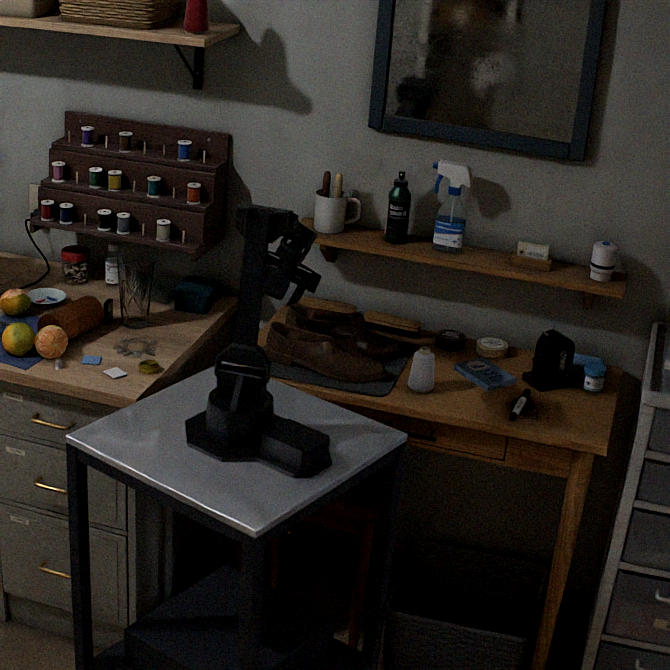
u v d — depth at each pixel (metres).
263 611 2.579
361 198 2.871
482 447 2.576
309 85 2.800
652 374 2.517
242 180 2.941
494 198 2.777
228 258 3.033
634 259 2.734
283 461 2.225
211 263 3.053
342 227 2.837
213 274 3.063
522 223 2.780
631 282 2.757
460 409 2.568
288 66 2.797
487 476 3.058
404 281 2.921
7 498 2.768
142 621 2.509
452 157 2.768
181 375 2.797
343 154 2.842
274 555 2.886
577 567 3.084
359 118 2.797
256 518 2.072
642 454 2.458
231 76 2.846
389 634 2.848
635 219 2.698
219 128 2.906
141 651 2.468
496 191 2.769
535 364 2.697
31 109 3.033
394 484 2.414
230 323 3.103
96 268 3.157
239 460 2.240
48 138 3.051
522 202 2.761
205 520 2.109
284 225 2.211
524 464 2.562
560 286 2.680
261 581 2.103
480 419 2.533
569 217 2.742
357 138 2.817
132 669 2.510
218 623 2.527
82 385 2.552
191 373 2.860
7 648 2.848
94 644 2.893
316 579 3.235
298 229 2.430
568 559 2.618
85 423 2.612
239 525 2.057
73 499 2.324
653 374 2.519
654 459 2.457
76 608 2.438
